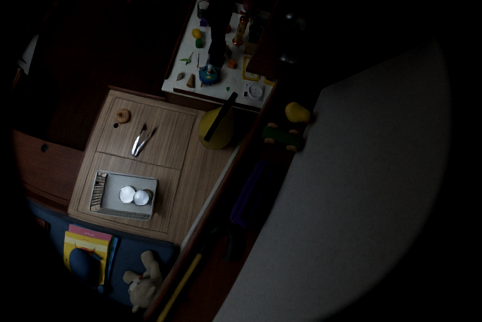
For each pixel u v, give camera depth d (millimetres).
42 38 1717
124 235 866
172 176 1052
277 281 397
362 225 332
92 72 1712
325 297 296
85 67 1714
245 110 1081
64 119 1537
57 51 1708
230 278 496
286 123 676
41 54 1666
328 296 293
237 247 526
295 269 384
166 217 982
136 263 804
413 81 412
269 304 370
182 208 1010
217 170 1106
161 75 1828
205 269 493
